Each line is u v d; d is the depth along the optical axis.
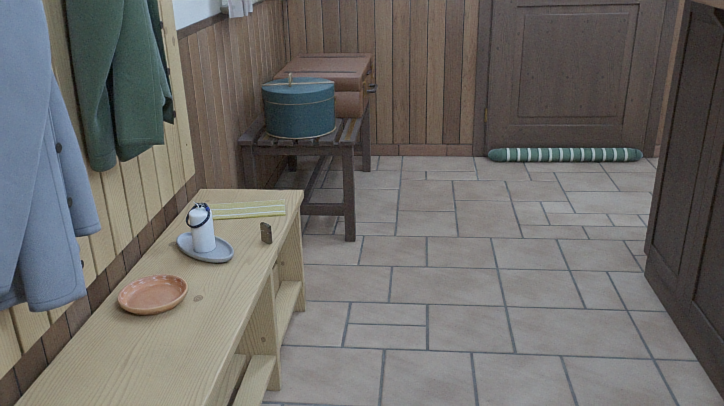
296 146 2.692
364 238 2.861
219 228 1.907
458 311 2.297
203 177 2.345
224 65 2.578
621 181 3.406
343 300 2.386
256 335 1.854
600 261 2.609
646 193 3.247
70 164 1.112
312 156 3.920
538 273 2.533
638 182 3.386
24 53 0.936
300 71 3.006
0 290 0.996
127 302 1.520
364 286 2.475
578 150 3.667
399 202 3.227
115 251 1.626
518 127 3.720
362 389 1.922
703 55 1.973
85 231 1.150
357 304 2.358
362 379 1.964
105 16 1.303
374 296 2.405
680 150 2.134
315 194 3.353
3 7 0.909
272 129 2.699
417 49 3.628
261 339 1.858
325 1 3.576
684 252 2.085
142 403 1.205
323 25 3.628
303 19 3.626
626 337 2.130
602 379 1.938
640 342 2.103
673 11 3.416
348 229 2.809
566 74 3.584
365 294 2.420
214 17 2.444
